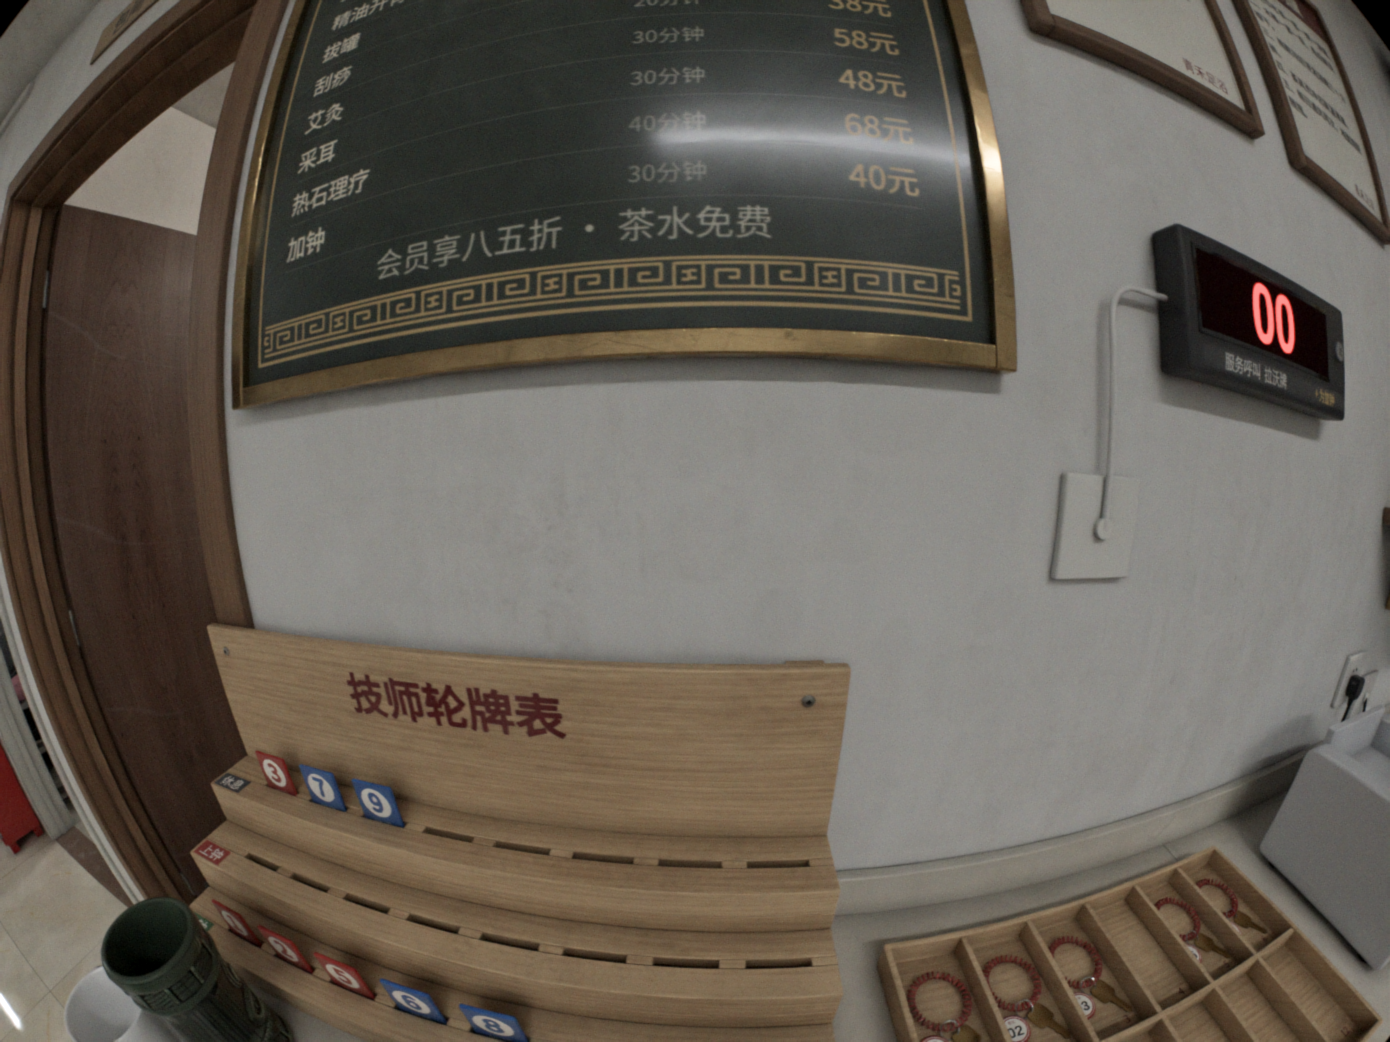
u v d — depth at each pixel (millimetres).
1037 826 390
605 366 324
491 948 287
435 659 347
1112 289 283
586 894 315
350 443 344
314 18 240
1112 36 209
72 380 541
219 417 338
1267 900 216
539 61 262
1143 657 346
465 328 312
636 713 346
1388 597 298
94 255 513
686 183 283
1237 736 360
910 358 292
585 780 362
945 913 384
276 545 369
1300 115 174
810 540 341
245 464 354
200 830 838
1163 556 325
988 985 281
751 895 306
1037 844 388
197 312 312
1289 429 284
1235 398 287
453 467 344
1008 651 351
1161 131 237
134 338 687
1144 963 245
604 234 294
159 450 816
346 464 348
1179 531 319
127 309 647
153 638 802
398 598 370
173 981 132
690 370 321
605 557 352
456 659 346
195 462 344
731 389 323
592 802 367
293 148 278
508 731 356
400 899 317
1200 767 371
